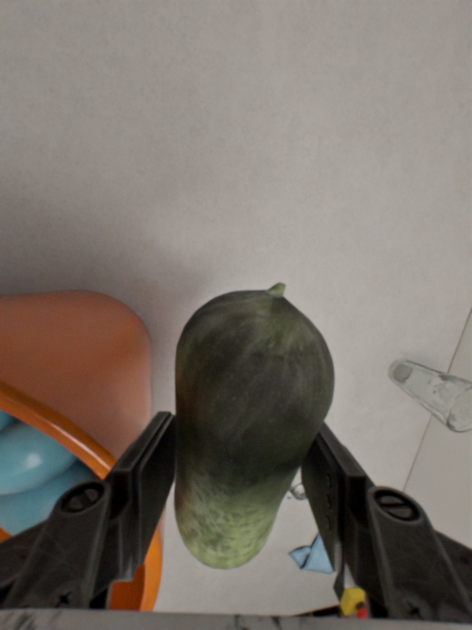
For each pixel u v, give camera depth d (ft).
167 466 0.300
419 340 1.564
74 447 0.297
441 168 1.275
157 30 0.893
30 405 0.275
